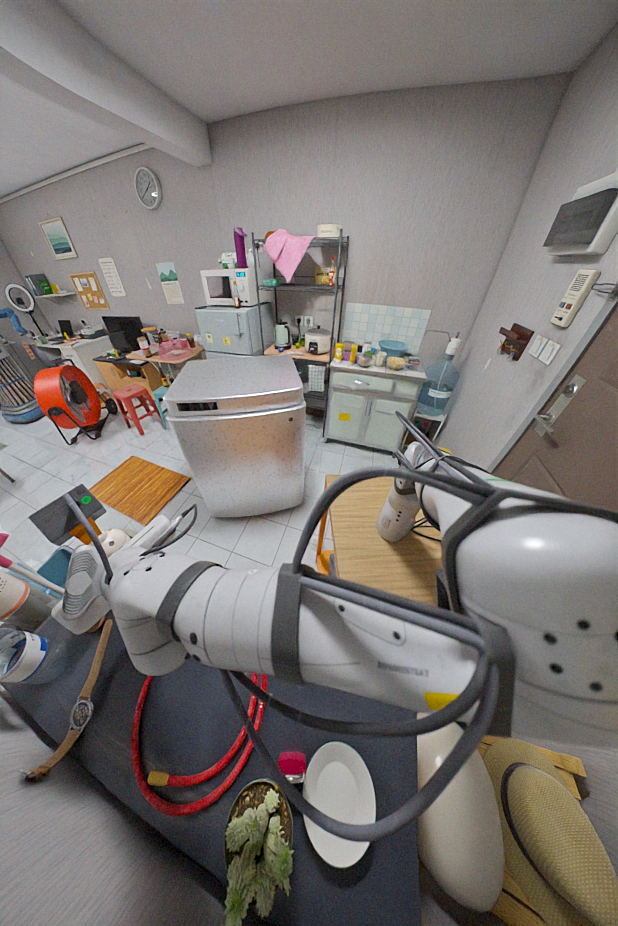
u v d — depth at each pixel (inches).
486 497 4.47
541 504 4.20
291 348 81.28
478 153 43.74
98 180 70.49
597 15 27.09
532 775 16.41
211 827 9.61
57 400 75.25
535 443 34.78
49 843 7.56
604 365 24.88
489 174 45.20
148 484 71.38
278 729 12.54
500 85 36.71
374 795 9.99
